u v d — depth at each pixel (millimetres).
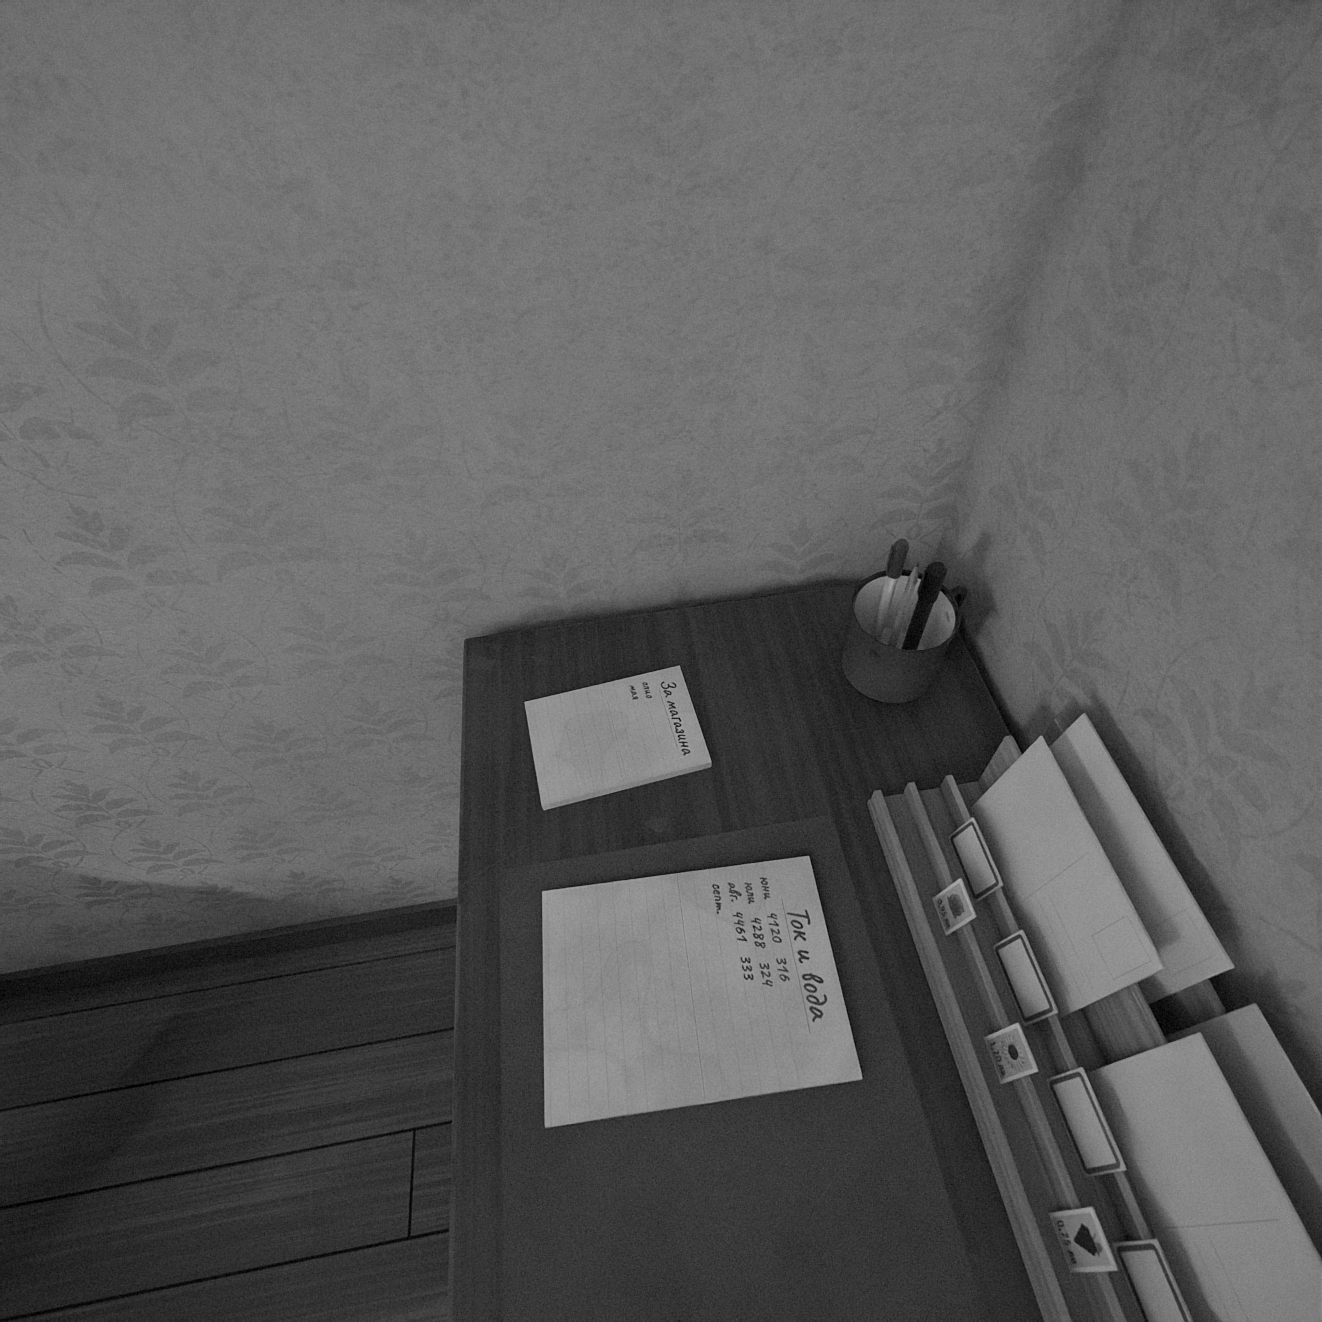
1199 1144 397
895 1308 414
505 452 589
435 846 1088
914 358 583
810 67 424
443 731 868
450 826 1049
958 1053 483
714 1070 482
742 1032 495
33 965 1181
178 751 817
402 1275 1008
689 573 729
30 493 550
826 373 580
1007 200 500
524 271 485
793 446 630
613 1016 503
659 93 422
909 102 445
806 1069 481
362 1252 1024
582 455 603
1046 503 563
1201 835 453
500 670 692
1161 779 481
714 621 721
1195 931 429
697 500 659
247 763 855
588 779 610
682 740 631
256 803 923
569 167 443
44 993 1242
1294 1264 349
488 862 579
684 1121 470
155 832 937
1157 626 465
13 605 627
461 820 601
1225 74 367
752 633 711
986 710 652
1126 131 434
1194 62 383
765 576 751
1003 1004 501
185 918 1139
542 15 387
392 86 400
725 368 563
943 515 724
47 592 622
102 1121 1127
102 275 447
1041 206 506
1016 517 606
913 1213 439
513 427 573
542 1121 472
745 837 585
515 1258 431
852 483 673
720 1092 474
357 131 413
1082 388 504
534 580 703
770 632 711
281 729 816
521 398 555
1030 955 492
